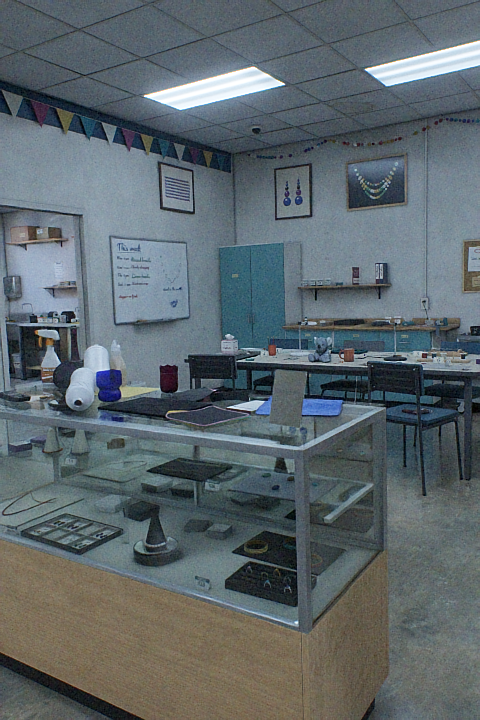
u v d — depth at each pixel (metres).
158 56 4.539
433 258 6.548
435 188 6.463
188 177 6.999
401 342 6.266
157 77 4.960
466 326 6.437
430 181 6.484
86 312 5.805
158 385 6.683
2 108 4.968
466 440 4.025
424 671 2.078
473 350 4.983
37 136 5.258
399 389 3.845
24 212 10.054
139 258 6.351
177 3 3.718
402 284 6.759
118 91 5.276
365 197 6.869
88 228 5.768
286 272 7.100
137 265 6.329
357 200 6.924
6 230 10.350
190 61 4.647
